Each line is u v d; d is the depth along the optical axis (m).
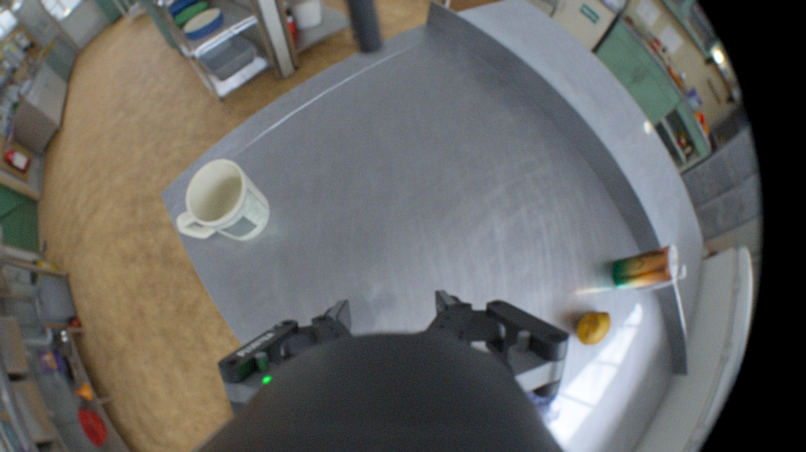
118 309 1.217
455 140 0.371
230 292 0.331
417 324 0.307
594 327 0.231
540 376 0.061
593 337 0.229
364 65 0.421
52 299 1.015
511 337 0.088
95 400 0.886
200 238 0.354
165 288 1.240
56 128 1.708
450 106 0.389
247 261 0.341
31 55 1.271
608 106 0.389
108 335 1.171
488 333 0.110
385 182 0.358
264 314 0.321
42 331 0.894
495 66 0.404
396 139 0.376
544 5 1.288
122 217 1.383
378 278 0.326
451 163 0.361
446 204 0.345
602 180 0.329
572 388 0.252
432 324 0.095
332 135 0.384
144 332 1.175
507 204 0.340
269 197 0.363
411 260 0.329
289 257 0.339
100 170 1.527
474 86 0.401
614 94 0.403
